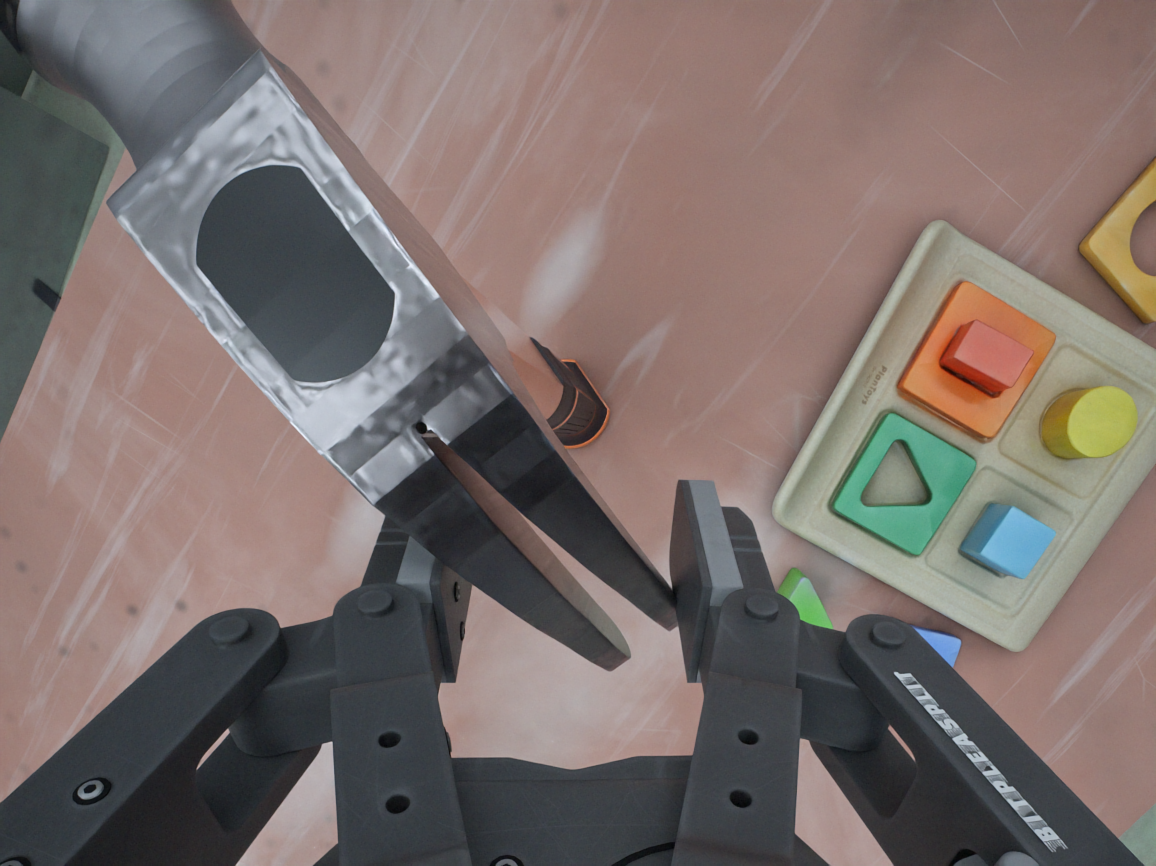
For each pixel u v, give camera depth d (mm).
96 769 78
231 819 97
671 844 78
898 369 381
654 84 348
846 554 411
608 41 343
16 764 465
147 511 413
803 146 357
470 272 374
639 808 81
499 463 99
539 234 369
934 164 359
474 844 76
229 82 77
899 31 342
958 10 339
